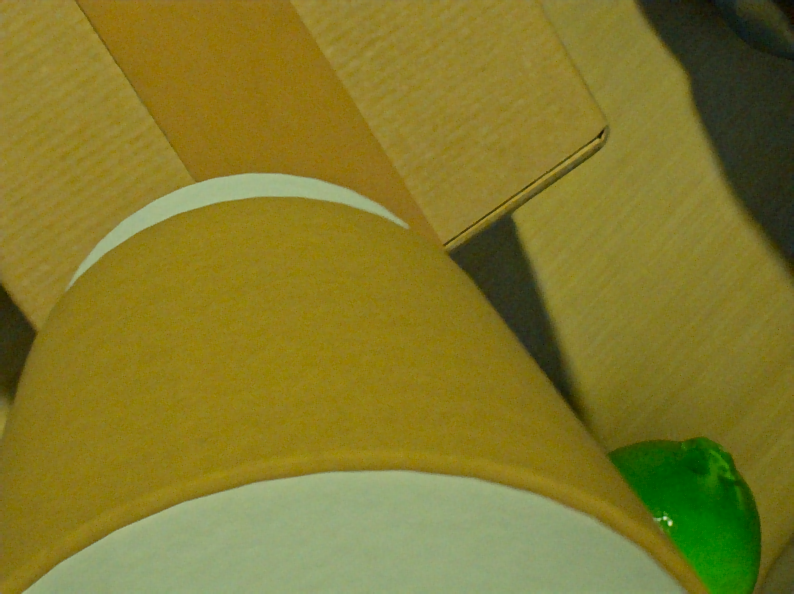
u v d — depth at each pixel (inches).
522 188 12.33
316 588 3.72
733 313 17.69
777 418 18.03
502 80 12.17
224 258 5.80
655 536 4.45
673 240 17.38
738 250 17.59
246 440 4.40
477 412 4.67
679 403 17.68
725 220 17.50
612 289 17.28
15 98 11.45
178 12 11.54
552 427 4.85
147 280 5.85
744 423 17.93
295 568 3.82
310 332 5.09
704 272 17.52
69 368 5.52
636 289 17.35
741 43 17.25
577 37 16.79
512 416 4.75
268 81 11.76
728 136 17.37
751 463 18.03
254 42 11.70
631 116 17.06
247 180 6.86
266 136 11.80
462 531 4.01
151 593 3.88
